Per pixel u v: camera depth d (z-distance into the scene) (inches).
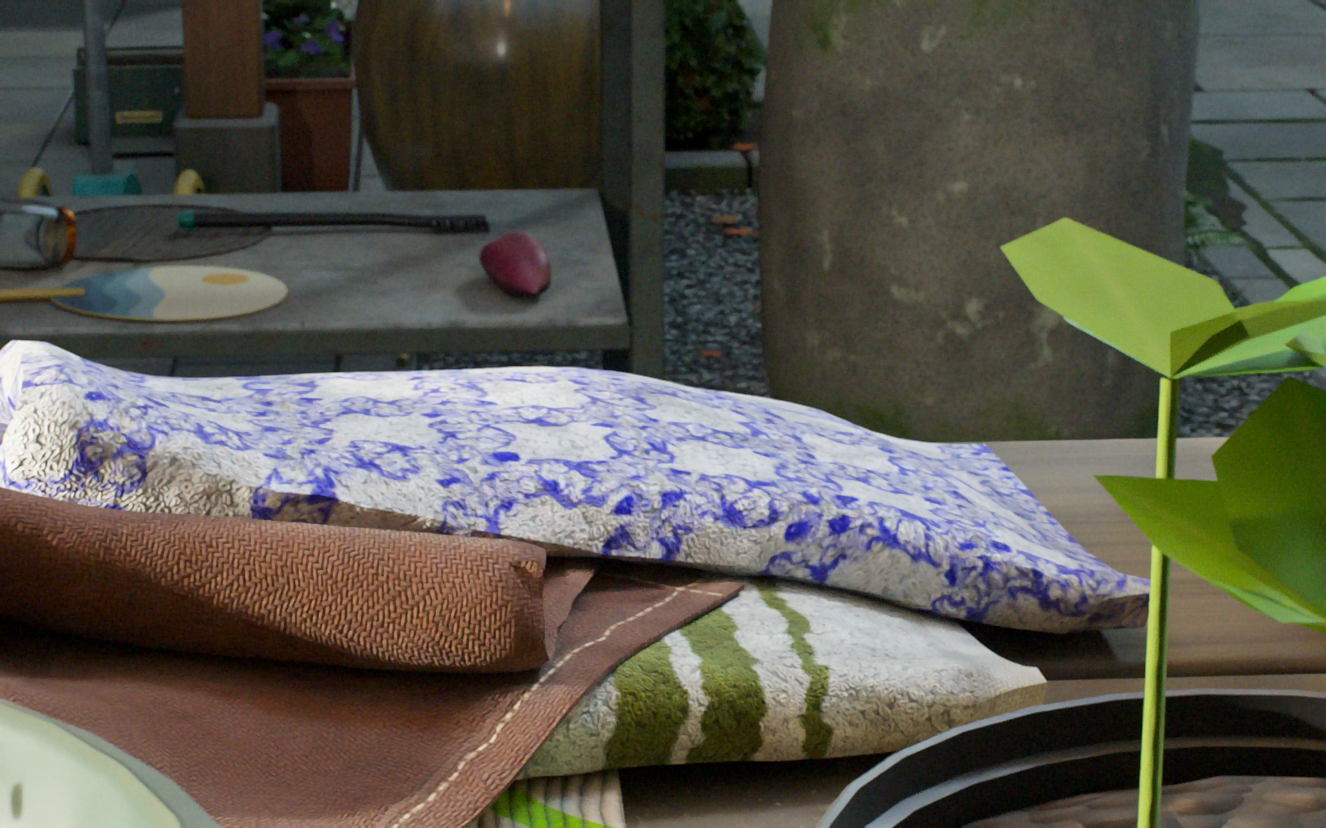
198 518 18.68
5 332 123.81
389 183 172.35
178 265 133.50
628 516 20.36
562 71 166.03
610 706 18.97
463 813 17.80
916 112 127.06
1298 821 12.04
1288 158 198.06
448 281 131.00
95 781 9.06
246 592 18.48
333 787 17.92
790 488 20.93
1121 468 25.67
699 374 152.08
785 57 131.18
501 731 18.41
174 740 17.92
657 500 20.50
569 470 20.51
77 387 19.50
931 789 12.45
